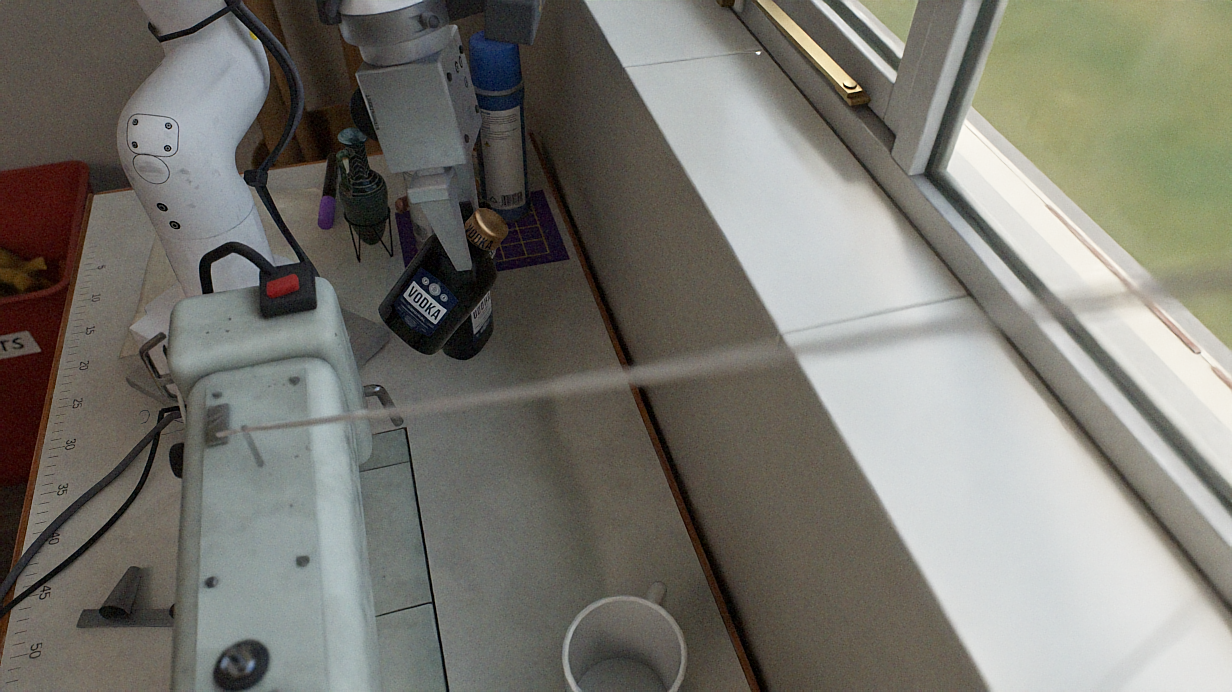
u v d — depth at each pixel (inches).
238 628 16.60
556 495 29.48
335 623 16.88
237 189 26.82
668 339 29.04
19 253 64.57
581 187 37.98
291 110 28.39
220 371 21.32
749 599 25.83
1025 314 4.67
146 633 25.58
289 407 20.43
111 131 63.35
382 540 27.96
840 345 5.69
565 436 31.25
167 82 25.04
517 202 38.84
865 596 18.07
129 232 38.36
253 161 58.30
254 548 17.81
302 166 42.23
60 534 27.76
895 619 16.95
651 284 29.80
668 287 27.87
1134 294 4.22
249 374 21.14
